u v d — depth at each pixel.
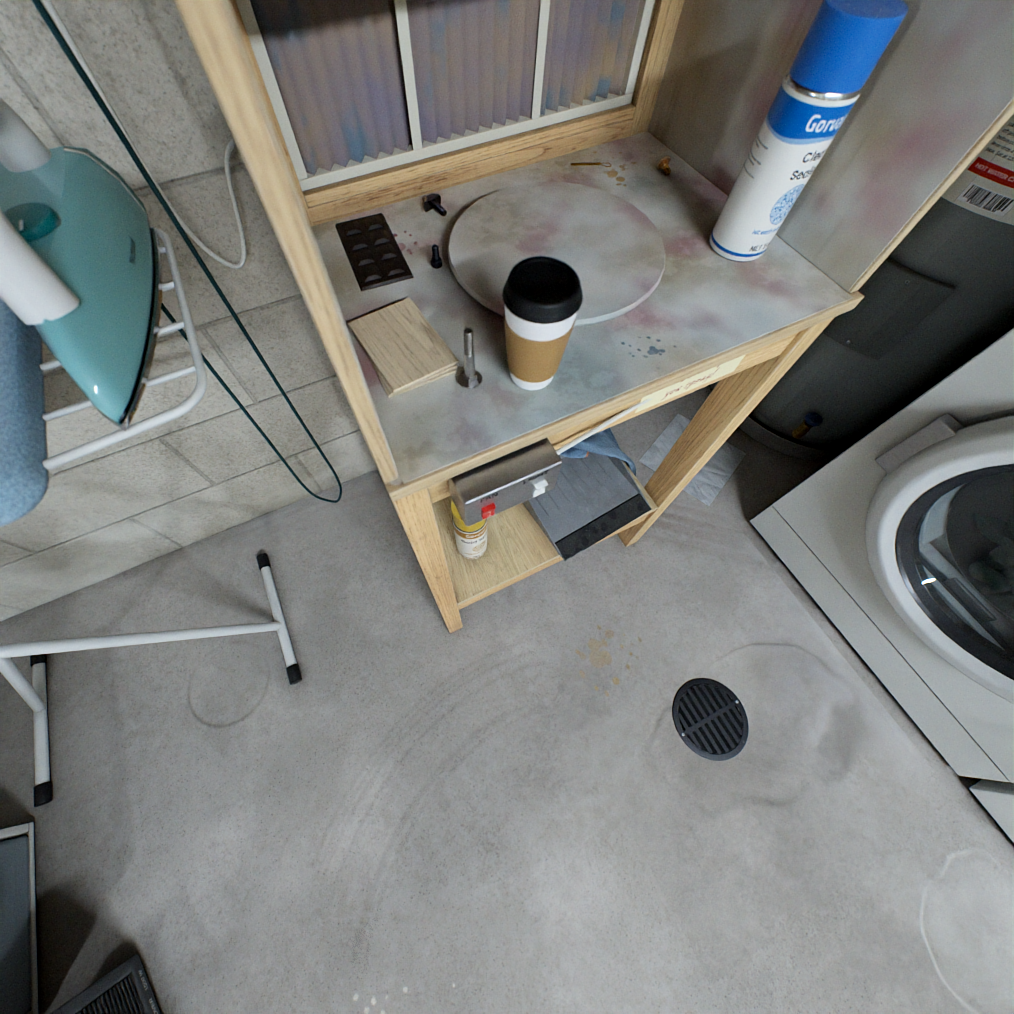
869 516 0.857
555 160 0.612
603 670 1.069
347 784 0.969
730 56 0.505
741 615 1.126
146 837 0.930
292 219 0.184
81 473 0.874
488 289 0.466
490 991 0.823
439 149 0.555
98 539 1.046
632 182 0.587
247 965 0.841
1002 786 0.897
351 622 1.124
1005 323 0.919
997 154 0.720
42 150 0.368
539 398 0.428
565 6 0.497
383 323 0.458
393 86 0.488
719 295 0.491
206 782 0.973
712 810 0.944
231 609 1.141
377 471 1.320
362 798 0.957
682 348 0.456
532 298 0.338
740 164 0.543
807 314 0.477
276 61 0.430
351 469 1.265
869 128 0.420
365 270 0.501
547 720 1.022
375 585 1.167
